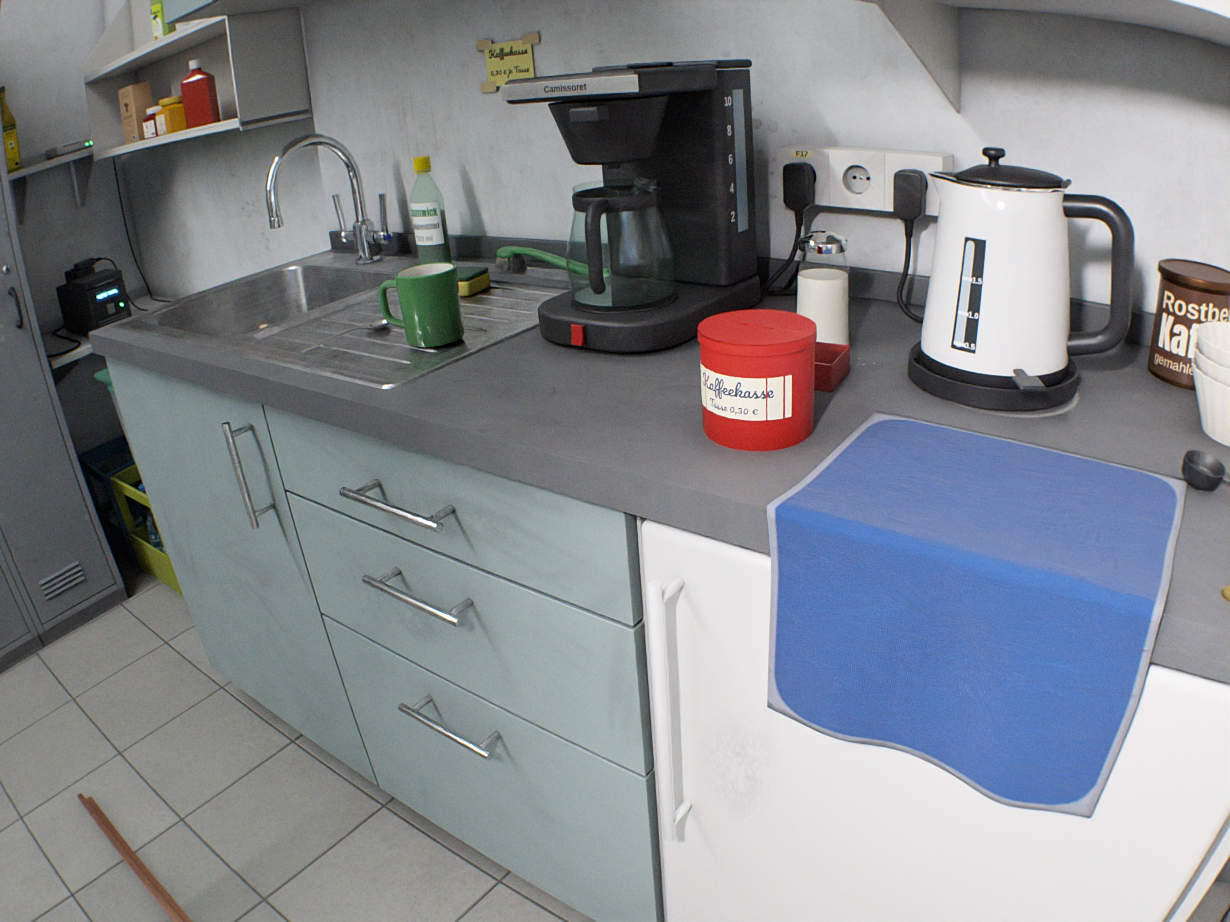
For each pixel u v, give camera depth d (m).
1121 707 0.517
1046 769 0.569
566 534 0.829
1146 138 0.826
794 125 1.101
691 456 0.734
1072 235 0.939
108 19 2.090
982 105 0.937
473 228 1.545
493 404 0.878
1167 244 0.865
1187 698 0.502
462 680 1.078
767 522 0.649
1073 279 0.961
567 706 0.957
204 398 1.214
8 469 1.850
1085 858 0.605
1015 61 0.885
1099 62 0.820
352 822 1.494
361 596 1.151
